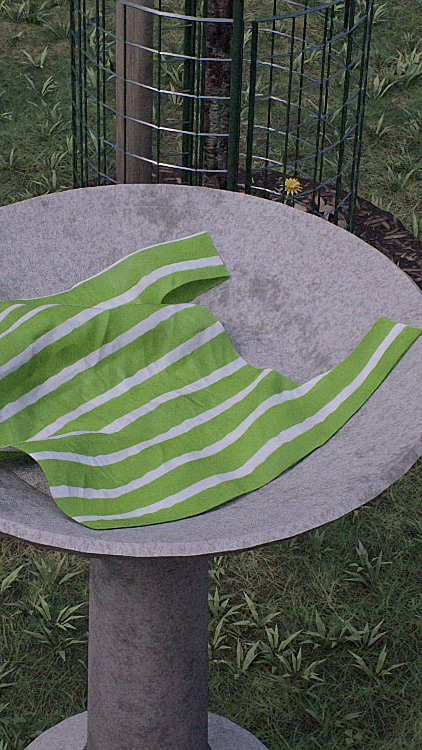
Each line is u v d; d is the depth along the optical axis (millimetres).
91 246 1771
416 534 2388
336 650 2230
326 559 2349
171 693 1795
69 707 2151
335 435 1601
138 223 1783
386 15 3453
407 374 1612
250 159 2376
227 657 2217
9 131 3109
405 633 2226
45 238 1762
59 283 1750
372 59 3326
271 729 2134
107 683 1799
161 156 2796
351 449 1563
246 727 2135
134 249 1775
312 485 1528
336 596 2299
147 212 1787
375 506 2426
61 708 2150
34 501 1517
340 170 2692
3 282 1729
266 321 1734
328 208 2894
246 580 2316
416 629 2260
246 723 2140
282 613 2275
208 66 2497
